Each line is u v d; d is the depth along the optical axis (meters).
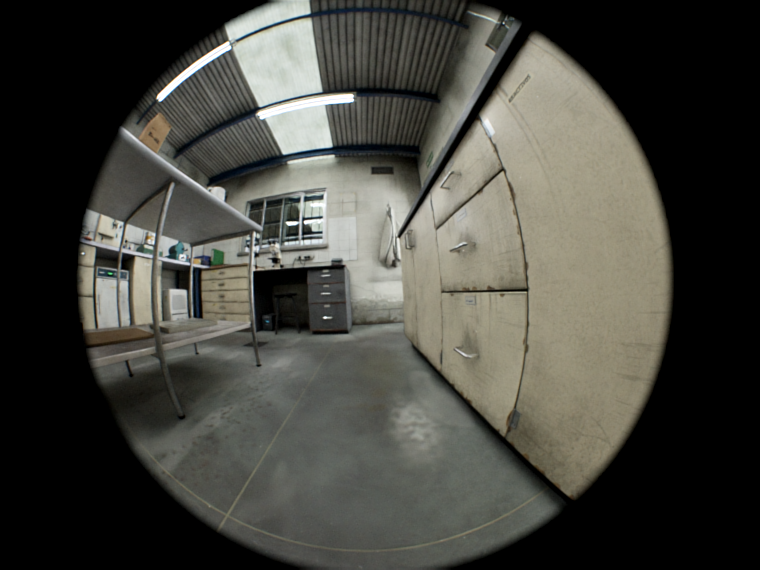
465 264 0.522
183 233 0.787
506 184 0.294
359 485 0.254
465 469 0.260
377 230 2.747
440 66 1.028
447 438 0.404
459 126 0.374
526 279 0.280
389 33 0.626
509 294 0.331
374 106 1.771
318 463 0.322
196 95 0.639
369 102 1.692
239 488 0.148
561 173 0.152
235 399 0.562
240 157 2.214
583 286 0.149
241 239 2.650
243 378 0.782
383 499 0.208
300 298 2.636
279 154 2.460
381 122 2.070
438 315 0.759
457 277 0.579
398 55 0.945
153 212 0.424
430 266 0.839
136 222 0.389
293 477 0.252
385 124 2.111
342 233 2.714
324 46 0.750
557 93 0.071
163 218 0.335
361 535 0.100
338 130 2.171
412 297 1.208
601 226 0.105
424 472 0.284
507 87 0.164
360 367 1.078
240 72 0.710
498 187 0.323
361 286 2.688
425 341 0.941
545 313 0.228
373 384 0.844
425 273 0.919
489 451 0.296
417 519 0.137
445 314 0.686
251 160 2.387
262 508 0.117
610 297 0.098
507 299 0.337
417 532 0.099
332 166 2.782
